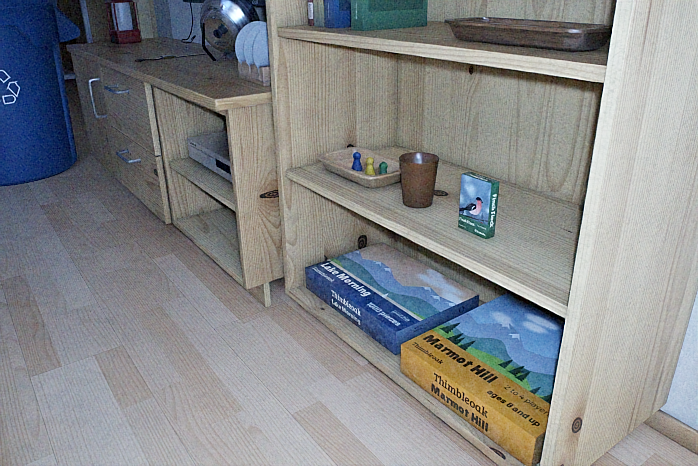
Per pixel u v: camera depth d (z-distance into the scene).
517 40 0.733
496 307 1.132
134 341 1.286
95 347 1.266
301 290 1.330
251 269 1.343
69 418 1.059
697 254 0.837
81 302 1.446
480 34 0.777
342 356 1.225
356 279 1.261
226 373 1.177
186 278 1.554
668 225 0.741
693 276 0.856
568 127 0.986
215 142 1.574
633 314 0.768
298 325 1.336
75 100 3.935
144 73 1.492
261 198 1.295
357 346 1.135
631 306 0.755
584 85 0.941
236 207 1.275
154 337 1.300
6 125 2.192
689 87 0.652
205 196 1.741
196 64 1.624
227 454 0.975
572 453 0.804
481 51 0.711
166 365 1.204
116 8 2.180
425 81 1.247
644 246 0.718
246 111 1.203
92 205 2.072
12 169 2.262
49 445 0.997
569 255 0.828
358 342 1.138
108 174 2.402
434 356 0.990
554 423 0.752
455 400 0.937
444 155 1.257
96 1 4.040
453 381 0.930
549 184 1.049
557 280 0.762
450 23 0.803
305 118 1.208
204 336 1.301
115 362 1.216
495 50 0.707
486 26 0.761
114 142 2.012
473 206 0.886
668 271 0.791
